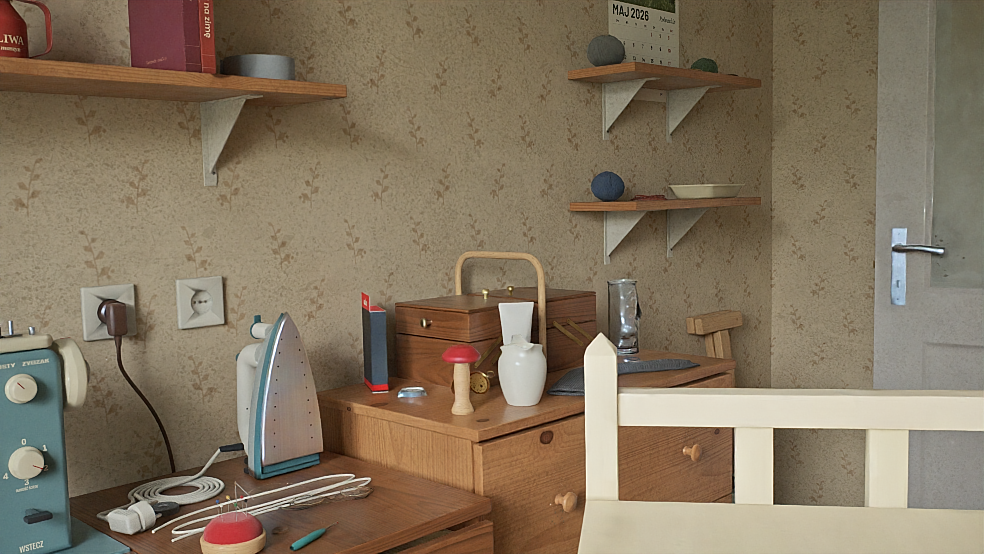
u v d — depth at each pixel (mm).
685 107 2413
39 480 1115
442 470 1445
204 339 1537
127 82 1238
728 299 2716
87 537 1189
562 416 1510
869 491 579
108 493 1377
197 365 1530
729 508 573
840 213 2726
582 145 2208
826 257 2767
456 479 1424
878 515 555
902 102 2423
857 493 2760
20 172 1322
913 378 2467
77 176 1378
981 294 2355
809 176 2783
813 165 2771
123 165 1427
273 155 1613
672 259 2500
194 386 1528
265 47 1592
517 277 2069
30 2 1234
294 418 1437
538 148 2098
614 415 589
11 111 1310
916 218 2428
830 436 2804
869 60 2632
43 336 1115
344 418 1612
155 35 1357
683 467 1778
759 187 2814
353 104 1729
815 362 2817
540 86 2093
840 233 2731
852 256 2712
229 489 1382
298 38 1637
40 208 1343
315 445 1467
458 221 1933
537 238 2110
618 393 593
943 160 2517
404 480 1406
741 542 518
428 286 1882
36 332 1139
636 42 2338
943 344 2420
